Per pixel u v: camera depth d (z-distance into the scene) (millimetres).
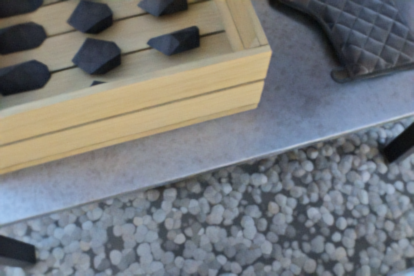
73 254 623
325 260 621
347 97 472
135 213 651
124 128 412
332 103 468
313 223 645
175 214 650
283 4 529
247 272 614
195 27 481
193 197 662
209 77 365
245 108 457
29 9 504
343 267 617
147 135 449
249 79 390
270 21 517
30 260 592
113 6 511
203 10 508
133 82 339
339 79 465
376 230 640
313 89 476
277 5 528
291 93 473
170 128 449
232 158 440
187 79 357
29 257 592
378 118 461
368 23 483
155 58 478
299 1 505
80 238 633
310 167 684
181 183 672
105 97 345
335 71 469
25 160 413
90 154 441
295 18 519
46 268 613
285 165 685
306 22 517
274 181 674
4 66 474
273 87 476
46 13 507
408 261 620
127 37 491
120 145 445
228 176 677
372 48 468
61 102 332
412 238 634
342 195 664
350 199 661
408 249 627
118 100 356
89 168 434
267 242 633
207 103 413
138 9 509
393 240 633
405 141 619
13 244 549
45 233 636
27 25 469
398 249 627
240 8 389
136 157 440
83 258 620
